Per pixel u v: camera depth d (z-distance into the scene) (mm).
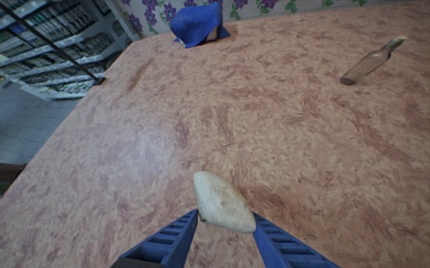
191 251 173
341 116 223
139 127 321
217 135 260
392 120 199
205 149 250
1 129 2296
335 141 204
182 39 470
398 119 197
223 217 69
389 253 130
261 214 178
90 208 239
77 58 1228
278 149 220
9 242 238
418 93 211
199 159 243
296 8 438
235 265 156
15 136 2005
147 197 227
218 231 179
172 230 64
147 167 258
